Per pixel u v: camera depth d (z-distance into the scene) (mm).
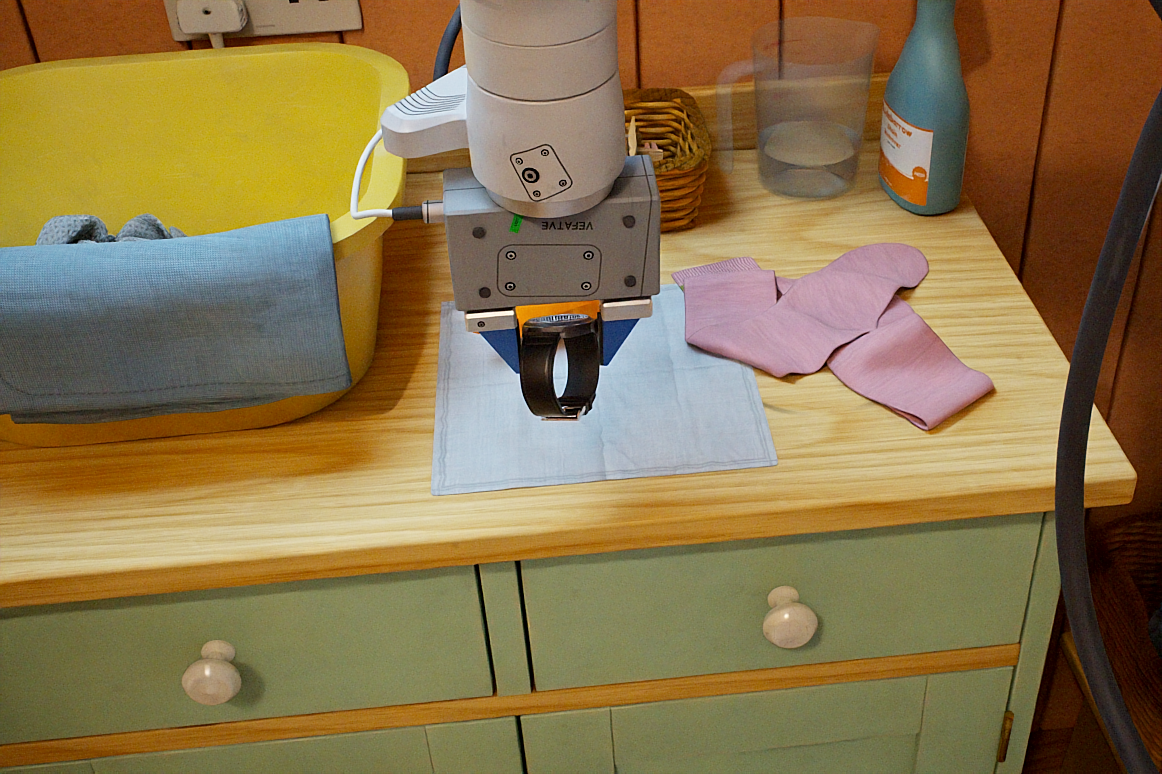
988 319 916
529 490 783
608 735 920
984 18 1122
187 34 1025
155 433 827
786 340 889
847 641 889
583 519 761
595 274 660
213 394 752
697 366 878
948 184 1017
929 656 907
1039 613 893
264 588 806
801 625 827
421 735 900
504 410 845
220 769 899
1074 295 1300
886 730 949
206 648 826
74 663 826
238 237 723
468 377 876
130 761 885
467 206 629
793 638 832
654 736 926
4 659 818
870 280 935
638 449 810
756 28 1106
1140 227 312
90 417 760
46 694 840
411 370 886
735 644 879
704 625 866
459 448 816
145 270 709
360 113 970
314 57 969
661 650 875
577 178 604
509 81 572
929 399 828
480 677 872
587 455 807
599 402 849
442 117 628
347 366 760
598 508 769
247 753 892
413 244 1021
